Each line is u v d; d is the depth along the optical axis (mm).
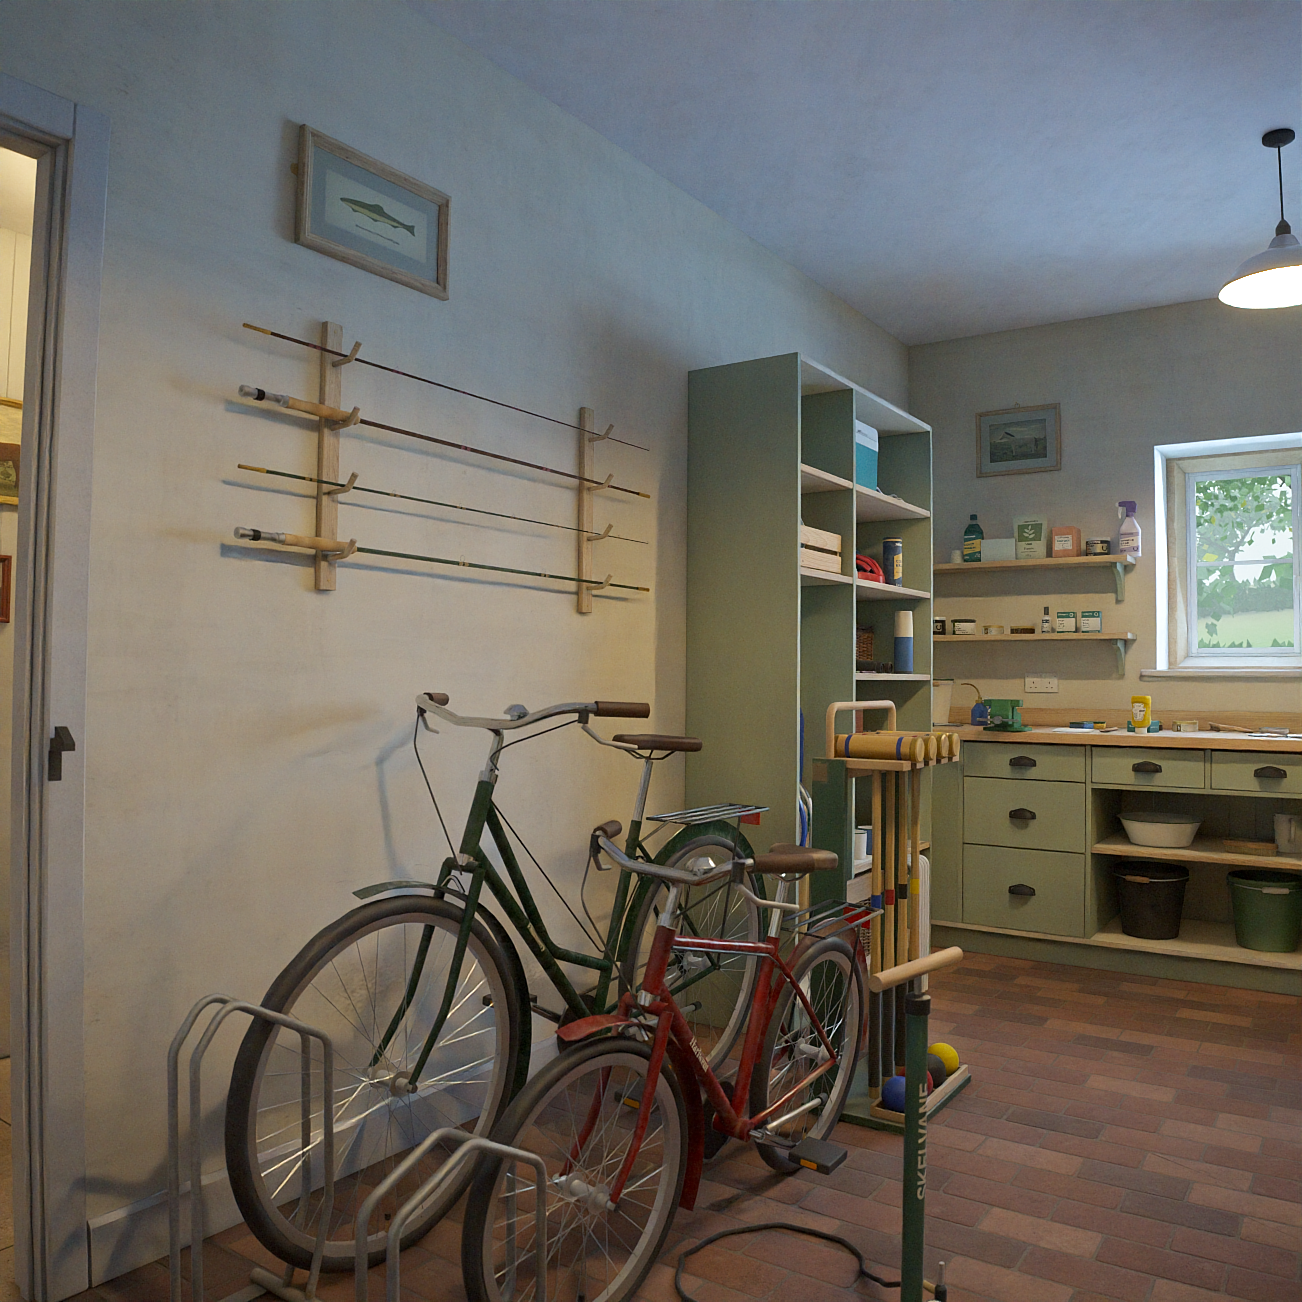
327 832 2308
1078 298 4444
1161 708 4462
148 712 1972
